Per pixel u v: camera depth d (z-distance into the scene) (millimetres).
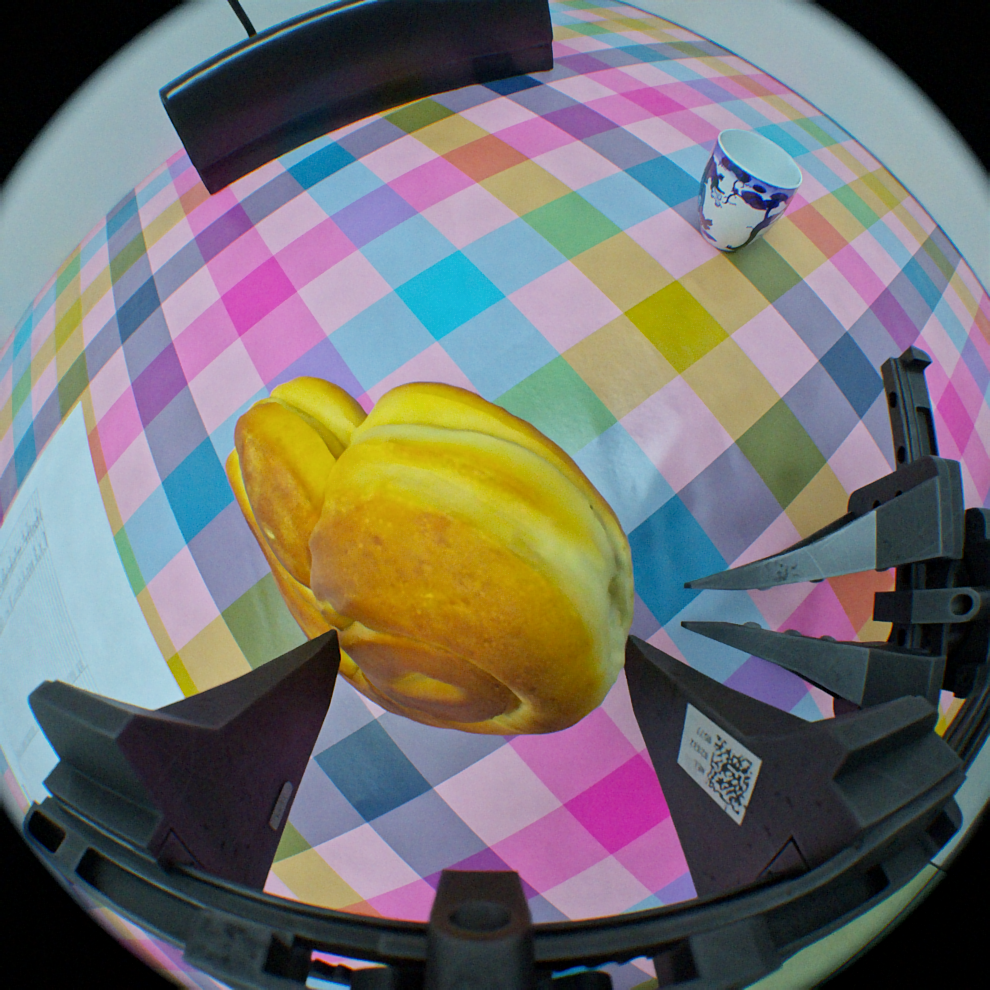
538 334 246
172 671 220
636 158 273
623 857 193
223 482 239
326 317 255
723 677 210
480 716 100
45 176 189
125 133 238
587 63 306
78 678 219
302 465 113
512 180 270
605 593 89
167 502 239
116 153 251
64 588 232
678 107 289
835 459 227
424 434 92
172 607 227
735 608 216
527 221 262
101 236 301
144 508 239
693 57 315
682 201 264
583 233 259
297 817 203
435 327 250
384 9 187
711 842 66
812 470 227
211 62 168
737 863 57
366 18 190
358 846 199
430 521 82
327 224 270
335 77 234
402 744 211
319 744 211
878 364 237
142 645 223
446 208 267
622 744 207
